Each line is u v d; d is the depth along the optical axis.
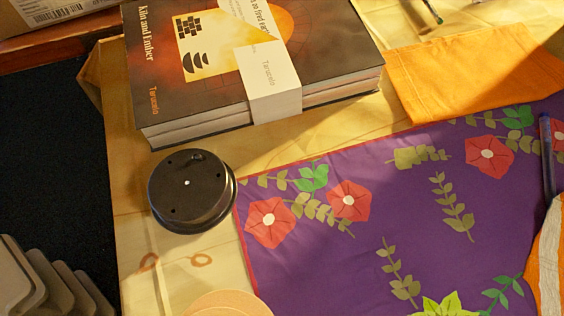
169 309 0.371
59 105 1.485
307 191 0.425
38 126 1.441
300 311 0.364
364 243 0.393
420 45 0.518
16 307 0.753
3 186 1.322
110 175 0.450
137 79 0.454
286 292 0.373
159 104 0.433
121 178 0.447
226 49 0.469
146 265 0.393
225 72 0.451
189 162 0.419
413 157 0.438
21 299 0.752
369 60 0.447
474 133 0.448
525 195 0.408
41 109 1.480
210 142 0.465
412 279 0.373
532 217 0.396
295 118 0.475
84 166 1.342
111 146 0.470
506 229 0.391
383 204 0.412
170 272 0.389
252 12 0.499
